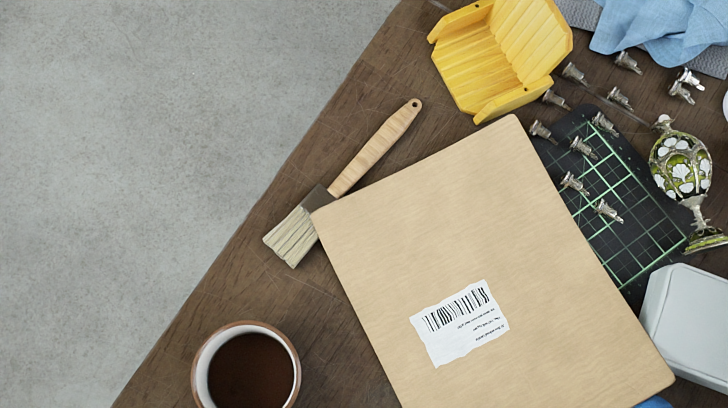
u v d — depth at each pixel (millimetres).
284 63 1727
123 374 1544
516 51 730
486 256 695
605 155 726
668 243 704
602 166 723
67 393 1533
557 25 668
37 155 1664
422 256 694
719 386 642
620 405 634
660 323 643
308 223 697
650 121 739
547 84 711
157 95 1703
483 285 688
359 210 699
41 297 1583
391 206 704
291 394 628
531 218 703
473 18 746
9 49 1729
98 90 1705
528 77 729
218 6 1763
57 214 1629
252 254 701
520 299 685
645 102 744
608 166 723
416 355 673
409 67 751
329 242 691
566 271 688
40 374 1542
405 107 729
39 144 1670
